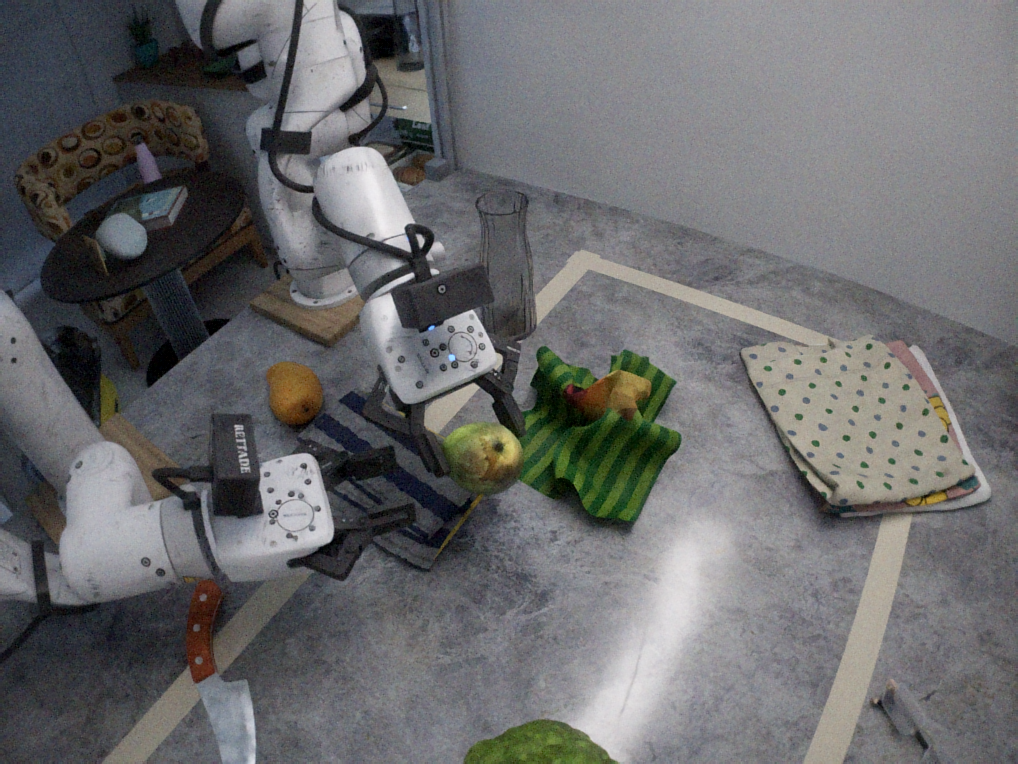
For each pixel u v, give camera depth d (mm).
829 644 541
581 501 681
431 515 636
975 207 748
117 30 2179
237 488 409
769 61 799
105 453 479
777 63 794
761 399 776
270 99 1826
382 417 513
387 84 1404
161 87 2085
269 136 515
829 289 936
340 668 551
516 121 1119
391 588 613
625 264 994
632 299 929
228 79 1879
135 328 2133
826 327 871
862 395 742
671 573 613
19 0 1812
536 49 994
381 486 667
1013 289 780
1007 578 560
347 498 669
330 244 587
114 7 2118
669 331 875
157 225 1552
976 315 845
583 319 900
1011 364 800
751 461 707
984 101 652
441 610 595
